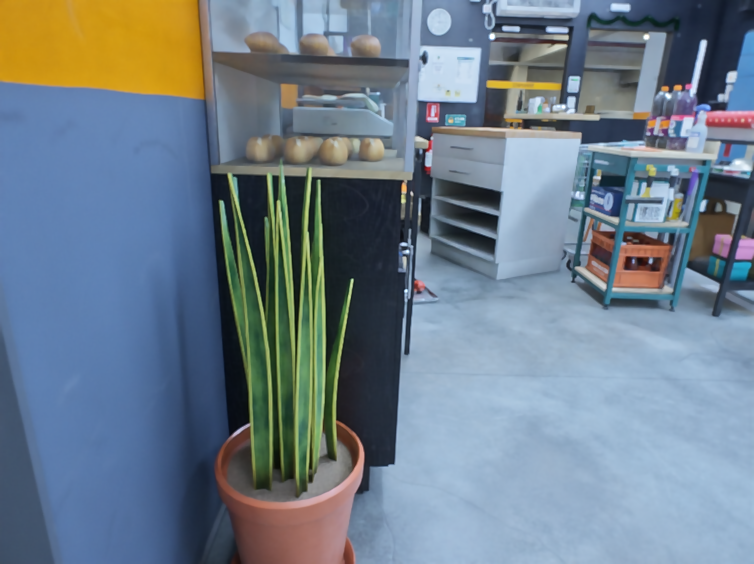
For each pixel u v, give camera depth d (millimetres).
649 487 1421
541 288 3102
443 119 6182
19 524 550
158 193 825
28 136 510
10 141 485
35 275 527
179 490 960
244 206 1105
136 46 734
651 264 2941
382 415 1279
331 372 981
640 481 1444
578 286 3167
